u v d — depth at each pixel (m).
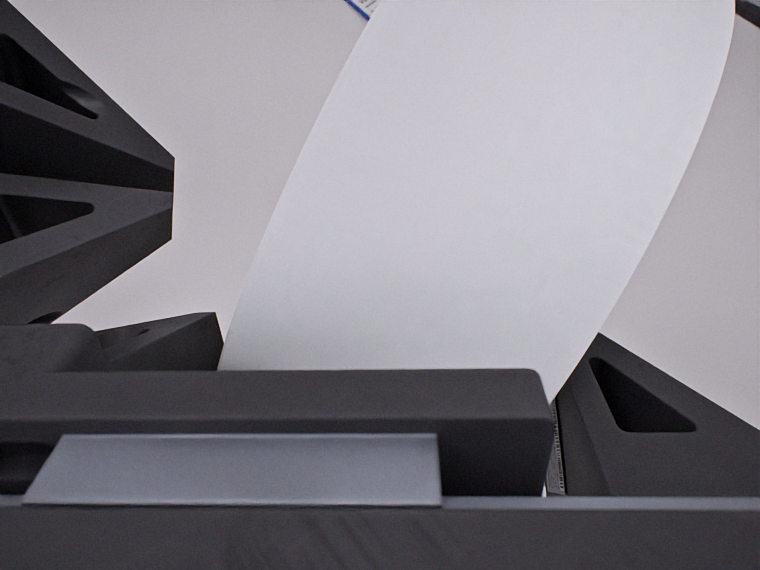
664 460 0.078
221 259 0.518
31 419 0.057
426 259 0.082
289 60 0.591
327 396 0.057
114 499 0.051
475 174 0.080
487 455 0.058
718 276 0.543
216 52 0.589
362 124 0.081
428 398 0.057
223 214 0.532
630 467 0.077
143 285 0.506
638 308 0.528
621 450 0.080
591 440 0.082
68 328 0.069
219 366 0.100
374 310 0.085
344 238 0.083
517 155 0.080
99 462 0.055
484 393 0.057
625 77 0.082
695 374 0.511
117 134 0.121
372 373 0.060
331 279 0.085
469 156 0.080
